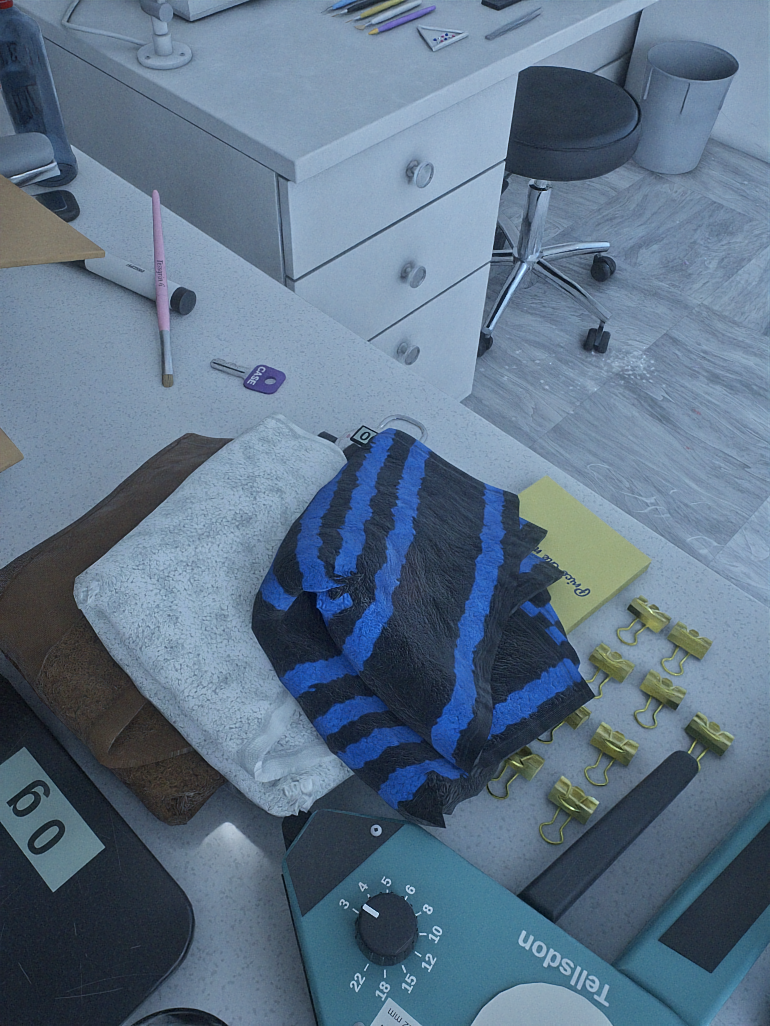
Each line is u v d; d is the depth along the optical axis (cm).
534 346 193.0
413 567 37.1
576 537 45.5
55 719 39.3
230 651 35.0
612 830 33.7
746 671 41.7
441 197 125.3
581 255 215.2
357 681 35.1
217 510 37.8
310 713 33.9
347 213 111.5
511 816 37.0
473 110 118.7
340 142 100.2
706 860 32.9
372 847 31.9
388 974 29.3
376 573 34.9
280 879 35.2
